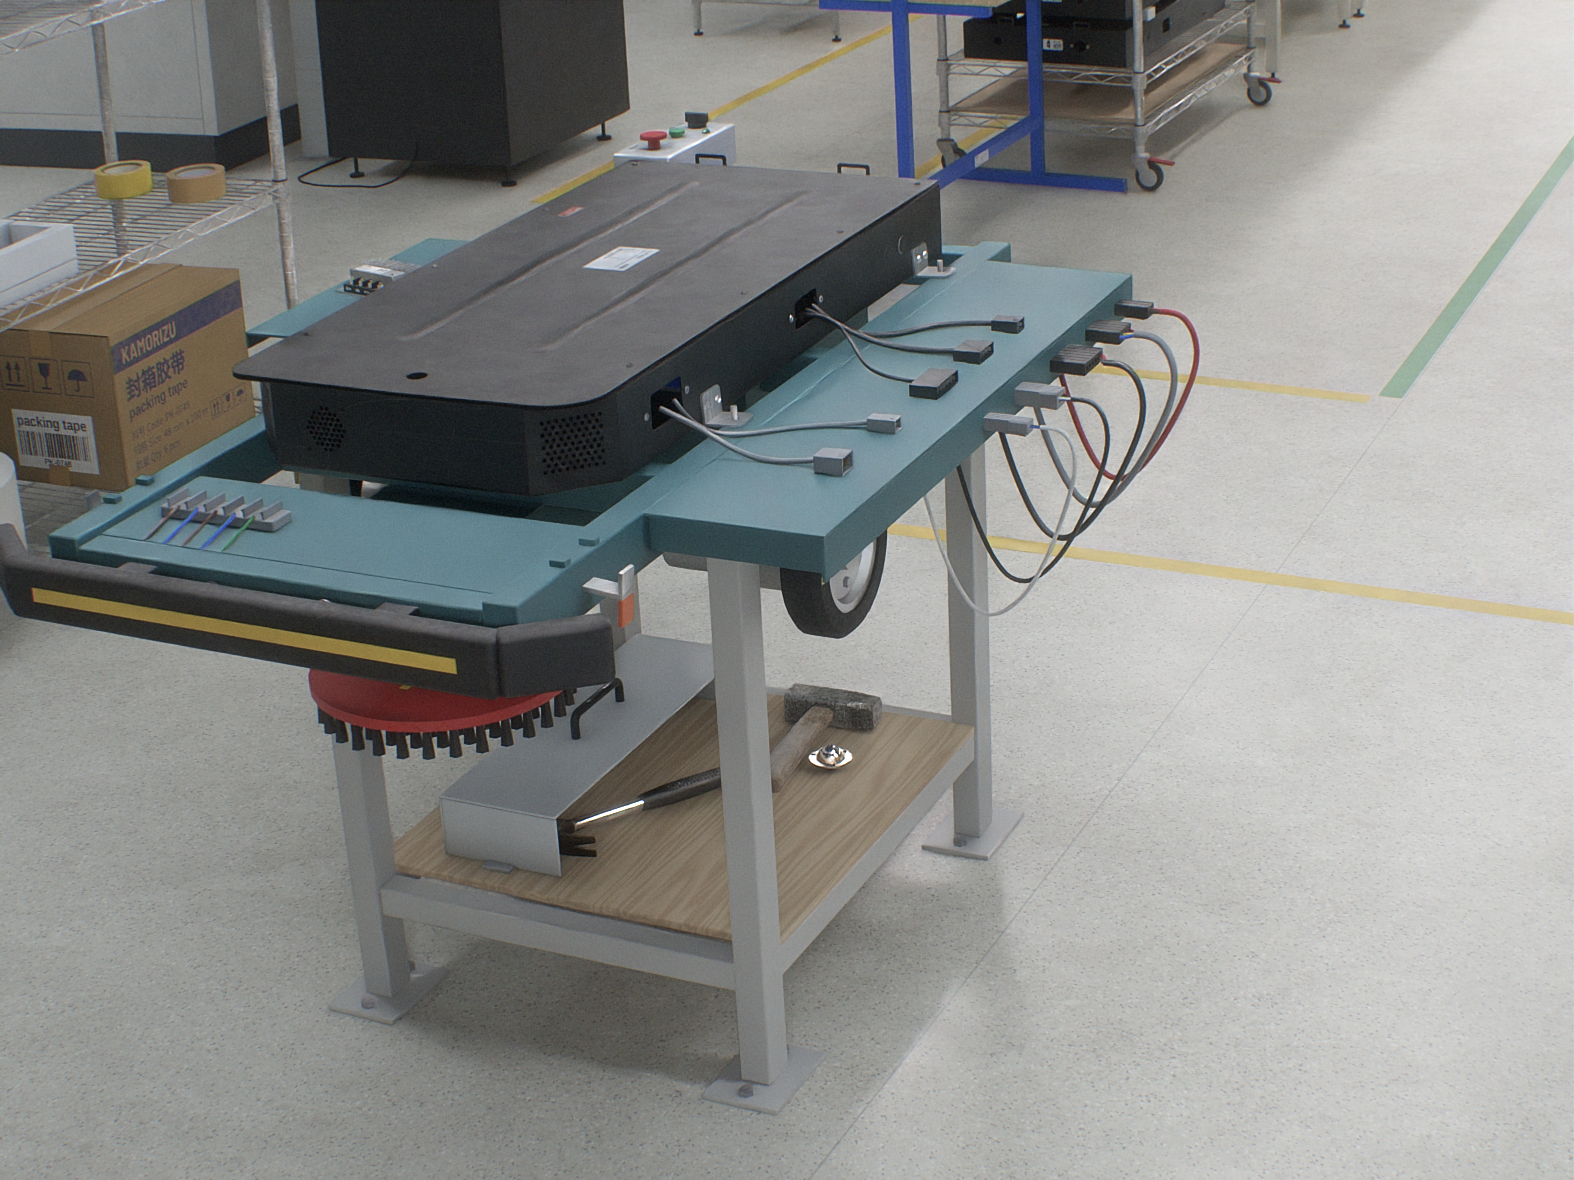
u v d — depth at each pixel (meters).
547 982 3.501
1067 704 4.188
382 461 2.881
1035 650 4.377
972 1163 3.082
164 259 6.854
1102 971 3.458
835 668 4.352
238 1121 3.221
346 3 7.257
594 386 2.809
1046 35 6.973
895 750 3.665
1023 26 6.992
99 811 4.001
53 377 4.797
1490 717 4.064
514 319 3.042
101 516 2.828
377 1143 3.170
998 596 4.585
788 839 3.448
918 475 2.875
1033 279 3.440
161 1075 3.320
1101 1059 3.268
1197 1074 3.223
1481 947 3.448
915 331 3.253
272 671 4.445
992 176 7.097
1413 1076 3.184
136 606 2.676
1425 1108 3.119
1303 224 6.620
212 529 2.803
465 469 2.837
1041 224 6.701
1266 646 4.345
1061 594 4.579
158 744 4.207
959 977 3.465
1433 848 3.700
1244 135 7.486
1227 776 3.937
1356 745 4.005
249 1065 3.338
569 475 2.820
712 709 3.810
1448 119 7.612
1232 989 3.397
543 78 7.311
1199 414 5.371
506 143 7.208
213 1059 3.353
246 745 4.191
